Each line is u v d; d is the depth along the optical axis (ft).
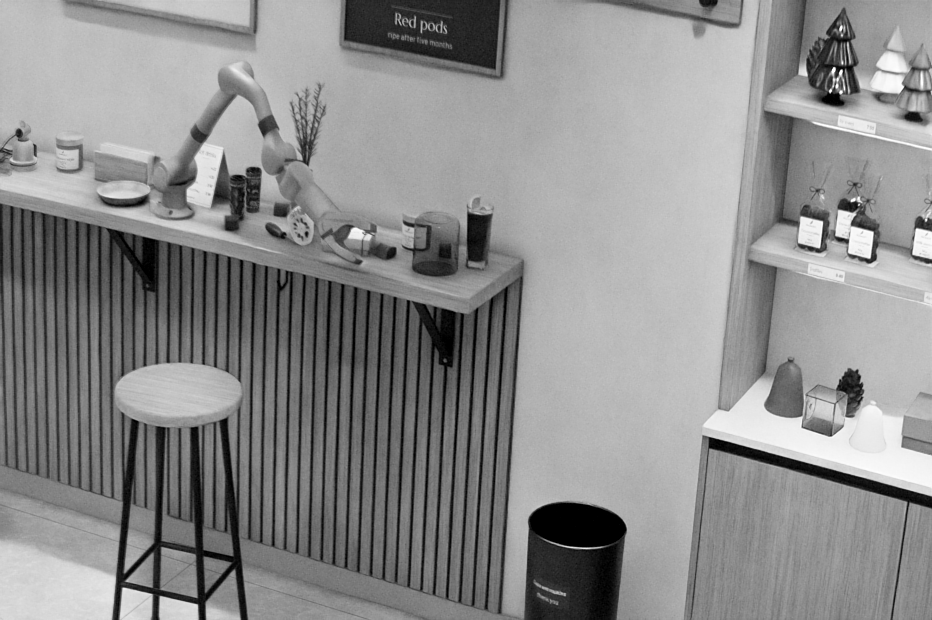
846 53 14.940
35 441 19.802
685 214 16.644
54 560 19.046
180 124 18.011
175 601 18.646
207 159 17.642
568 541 17.740
